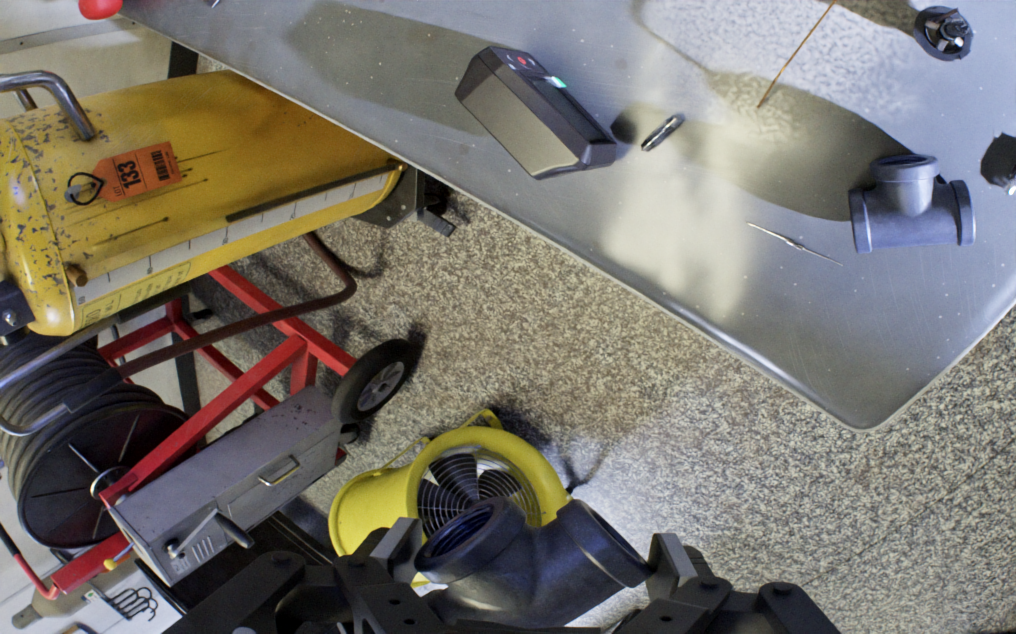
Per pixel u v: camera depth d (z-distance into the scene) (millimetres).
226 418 2184
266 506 1270
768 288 324
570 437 1206
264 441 1180
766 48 260
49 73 421
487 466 1259
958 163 231
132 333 1593
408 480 990
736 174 304
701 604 115
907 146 243
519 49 334
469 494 1130
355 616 112
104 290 562
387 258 1241
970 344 278
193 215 625
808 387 337
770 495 1005
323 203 827
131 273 585
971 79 206
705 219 327
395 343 1211
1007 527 730
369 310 1352
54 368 991
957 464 762
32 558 1675
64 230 482
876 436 836
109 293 574
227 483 1062
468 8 336
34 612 1550
